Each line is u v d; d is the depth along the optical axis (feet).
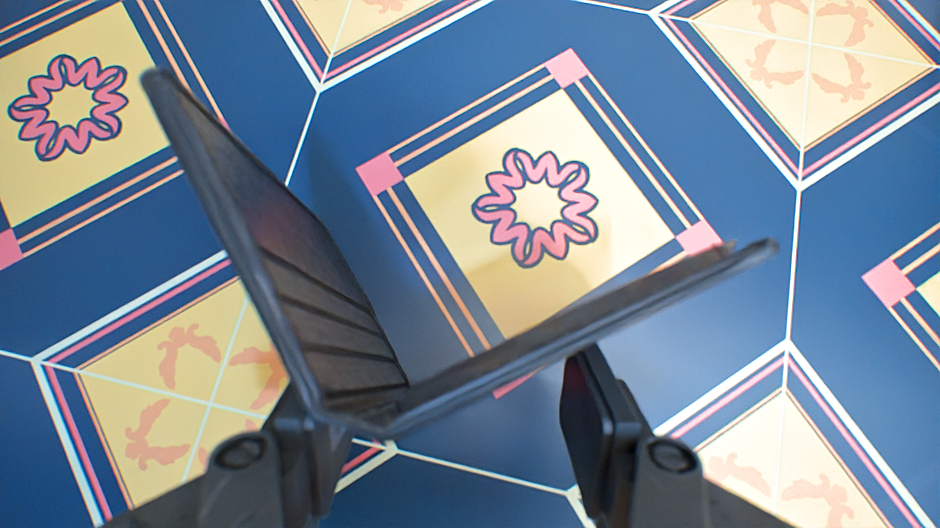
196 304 0.609
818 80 0.680
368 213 0.637
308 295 0.341
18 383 0.587
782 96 0.675
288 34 0.704
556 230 0.630
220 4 0.718
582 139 0.661
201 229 0.633
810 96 0.674
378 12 0.713
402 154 0.657
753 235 0.626
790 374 0.584
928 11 0.707
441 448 0.566
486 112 0.672
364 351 0.426
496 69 0.688
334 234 0.630
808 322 0.599
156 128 0.669
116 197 0.645
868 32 0.699
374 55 0.695
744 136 0.660
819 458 0.561
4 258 0.626
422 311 0.605
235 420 0.575
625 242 0.625
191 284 0.616
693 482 0.268
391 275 0.617
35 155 0.661
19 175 0.654
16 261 0.624
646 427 0.339
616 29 0.703
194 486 0.276
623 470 0.299
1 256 0.626
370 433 0.244
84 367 0.591
